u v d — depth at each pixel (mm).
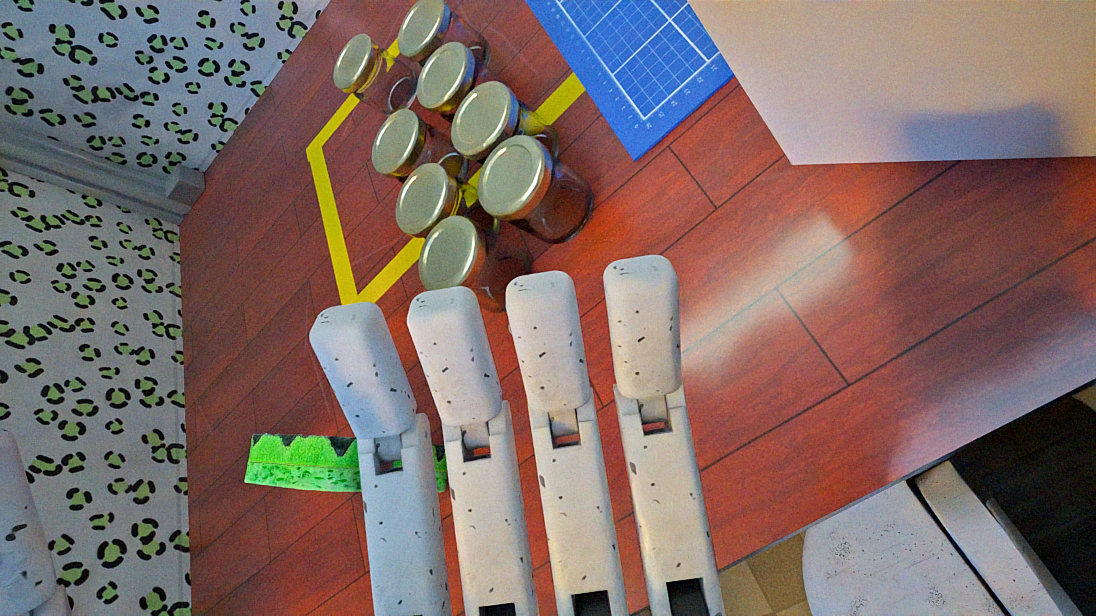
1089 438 462
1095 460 418
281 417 554
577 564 123
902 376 255
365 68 506
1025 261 239
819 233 292
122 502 579
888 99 232
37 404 577
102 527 553
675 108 361
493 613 127
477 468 127
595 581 122
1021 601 482
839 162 293
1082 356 221
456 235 370
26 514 93
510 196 348
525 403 379
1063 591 308
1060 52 185
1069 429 498
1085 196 232
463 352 115
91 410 610
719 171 335
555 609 329
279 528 511
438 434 420
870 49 206
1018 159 249
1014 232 243
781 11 199
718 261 321
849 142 271
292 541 494
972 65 201
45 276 662
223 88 764
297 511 501
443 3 453
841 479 259
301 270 601
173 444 652
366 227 547
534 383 121
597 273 370
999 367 235
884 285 268
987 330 241
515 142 356
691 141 352
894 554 552
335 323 114
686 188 346
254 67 758
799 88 240
